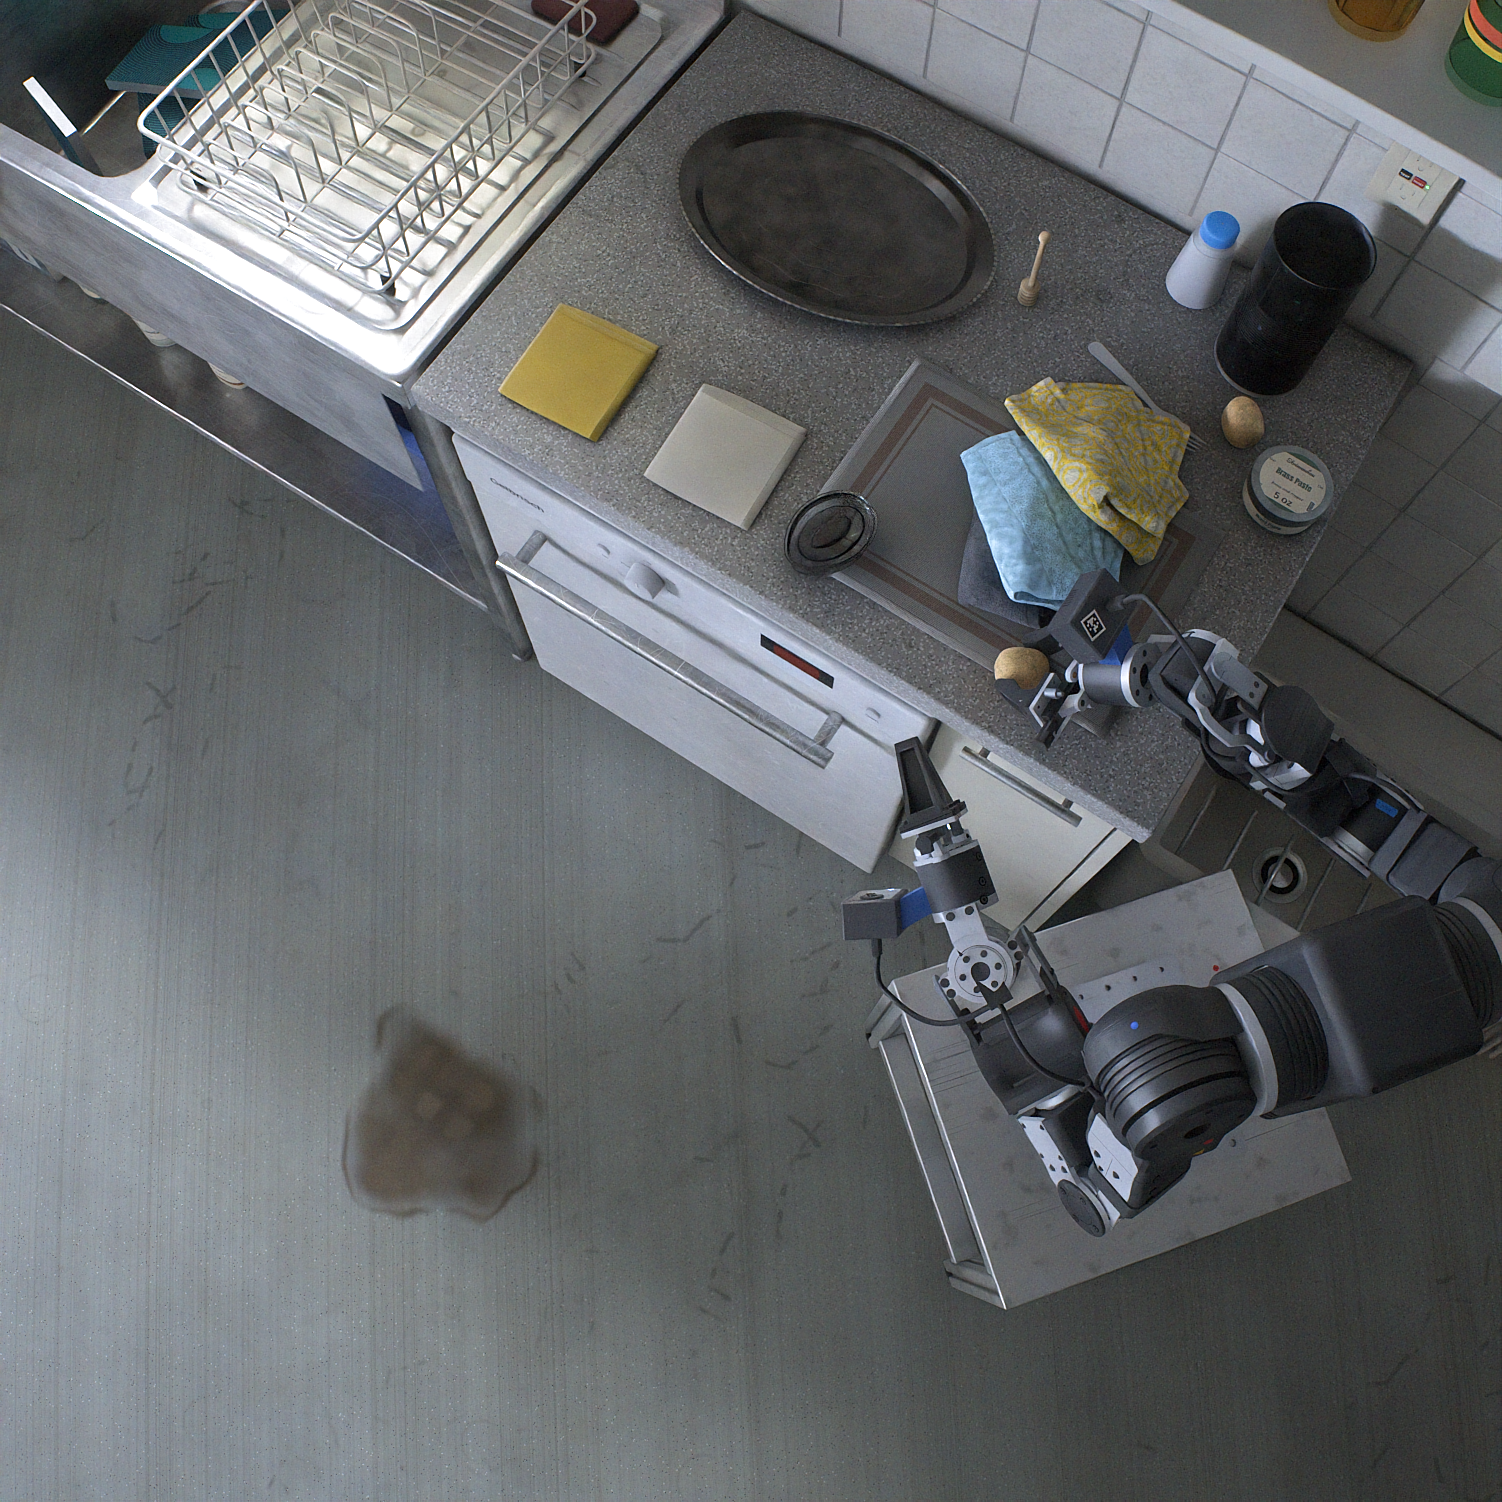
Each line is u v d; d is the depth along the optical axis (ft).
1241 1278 6.829
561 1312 6.792
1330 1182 5.469
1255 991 3.289
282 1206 6.925
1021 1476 6.571
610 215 5.039
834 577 4.629
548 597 5.400
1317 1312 6.777
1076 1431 6.629
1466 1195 6.931
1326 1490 6.530
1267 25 3.326
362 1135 7.024
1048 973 3.883
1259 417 4.651
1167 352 4.886
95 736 7.615
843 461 4.750
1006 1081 3.875
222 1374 6.689
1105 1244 5.409
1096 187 5.086
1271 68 3.344
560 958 7.284
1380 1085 3.116
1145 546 4.556
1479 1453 6.563
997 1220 5.437
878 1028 6.575
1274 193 4.634
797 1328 6.774
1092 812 4.534
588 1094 7.091
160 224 5.086
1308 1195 5.456
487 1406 6.663
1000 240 5.014
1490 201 4.114
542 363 4.841
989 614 4.595
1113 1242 5.411
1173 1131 3.201
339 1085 7.097
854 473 4.737
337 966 7.267
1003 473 4.583
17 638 7.779
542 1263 6.858
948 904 3.889
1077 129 4.918
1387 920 3.213
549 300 4.936
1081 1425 6.637
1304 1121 5.538
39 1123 7.025
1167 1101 3.174
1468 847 3.615
